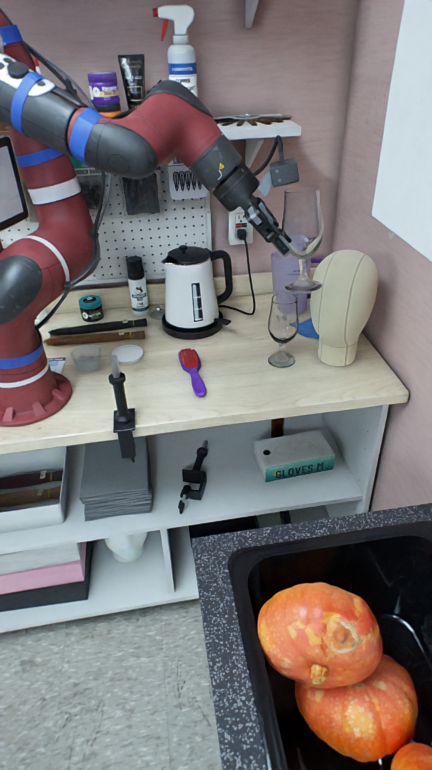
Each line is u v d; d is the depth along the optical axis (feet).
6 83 2.597
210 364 4.406
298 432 5.821
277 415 3.928
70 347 4.692
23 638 5.452
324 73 4.464
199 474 5.140
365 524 3.076
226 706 2.295
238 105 4.491
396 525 3.047
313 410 3.959
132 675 5.116
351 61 4.443
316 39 4.316
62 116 2.553
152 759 4.569
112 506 4.816
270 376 4.236
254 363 4.401
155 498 5.078
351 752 2.464
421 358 3.818
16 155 3.484
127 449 3.791
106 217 4.748
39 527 4.822
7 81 2.587
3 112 2.659
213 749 4.610
